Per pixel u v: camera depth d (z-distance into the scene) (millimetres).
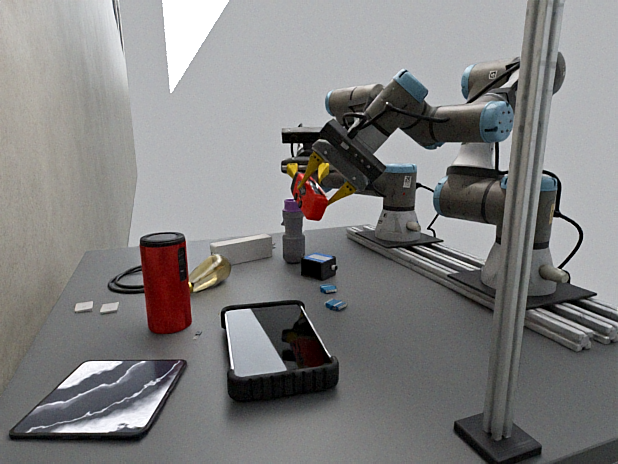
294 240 1002
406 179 1075
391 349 611
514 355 396
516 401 490
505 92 643
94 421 454
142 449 421
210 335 660
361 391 511
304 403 490
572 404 485
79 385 523
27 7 1122
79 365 570
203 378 543
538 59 331
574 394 503
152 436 439
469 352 601
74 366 576
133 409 472
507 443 408
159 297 650
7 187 811
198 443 428
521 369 557
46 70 1274
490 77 781
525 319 679
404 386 521
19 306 813
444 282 863
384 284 878
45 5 1366
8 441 436
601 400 492
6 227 783
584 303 706
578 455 414
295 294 828
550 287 721
